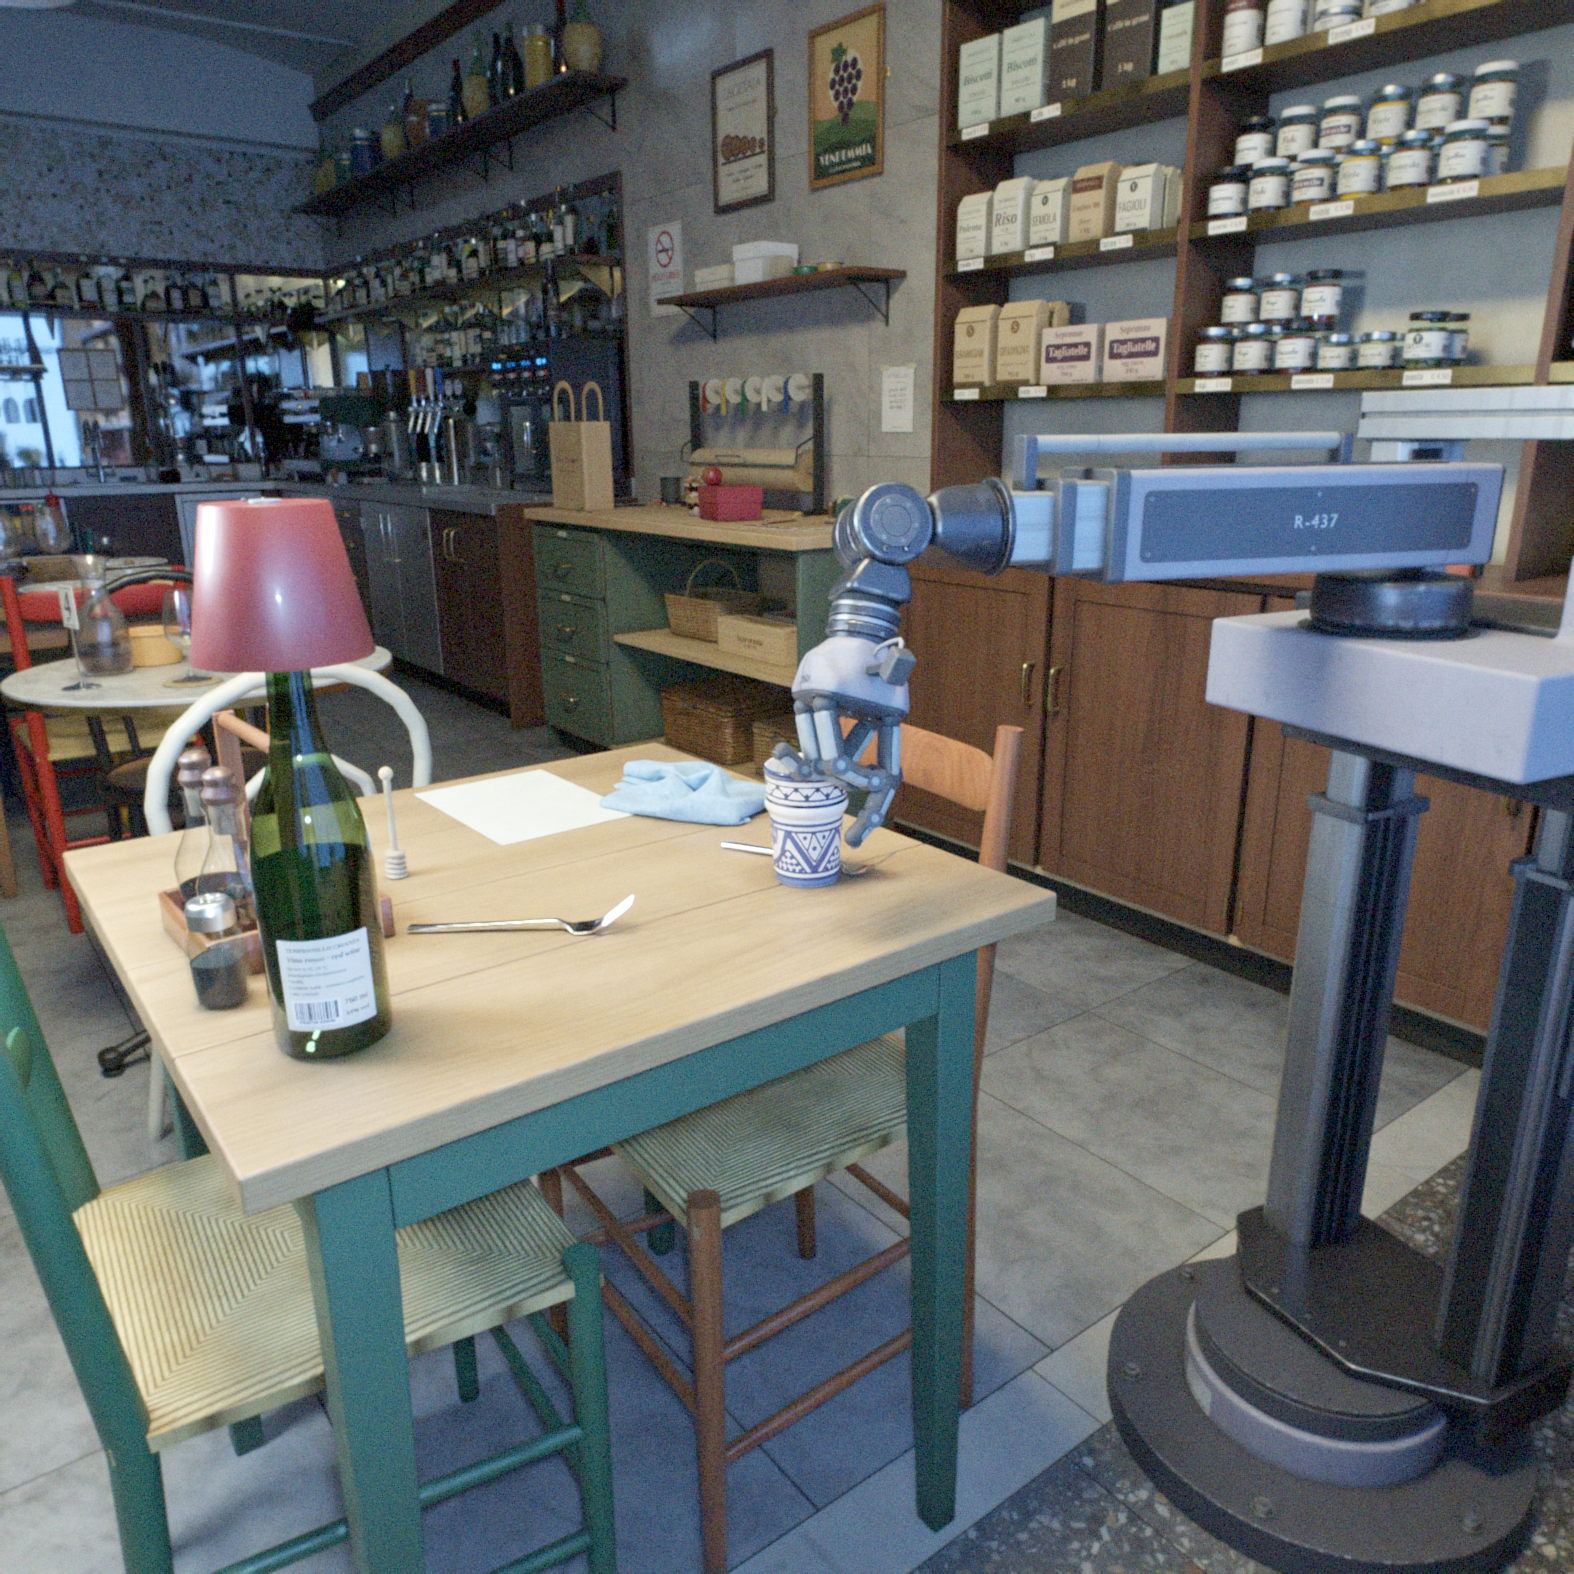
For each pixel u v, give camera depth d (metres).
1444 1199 1.893
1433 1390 1.322
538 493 5.006
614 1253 1.786
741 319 4.235
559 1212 1.530
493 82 5.023
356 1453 0.849
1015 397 2.980
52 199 6.574
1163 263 2.870
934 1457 1.295
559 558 4.254
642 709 4.244
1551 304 2.028
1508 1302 1.286
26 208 6.513
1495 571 2.301
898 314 3.620
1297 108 2.405
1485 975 2.168
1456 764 1.020
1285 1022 2.456
